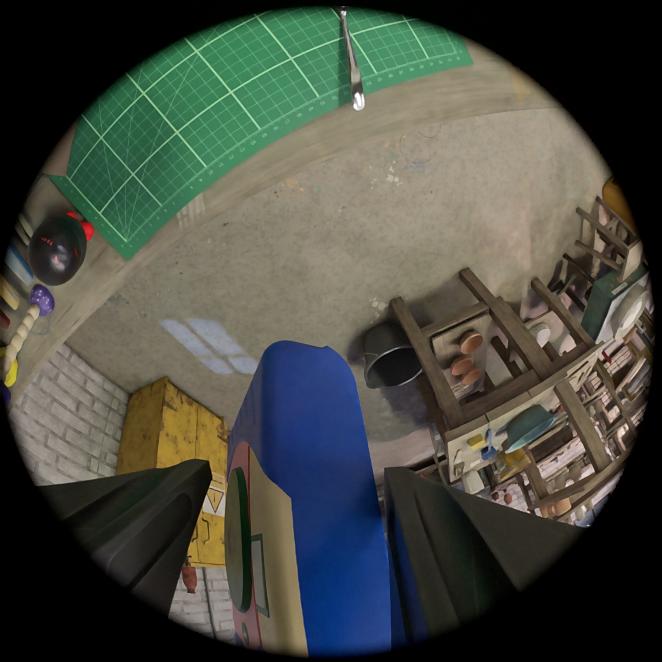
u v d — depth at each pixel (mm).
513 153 952
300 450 55
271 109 163
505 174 1033
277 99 158
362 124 184
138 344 1369
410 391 2154
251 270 1218
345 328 1560
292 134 183
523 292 1619
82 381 1279
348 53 129
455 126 869
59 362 1143
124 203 183
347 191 1043
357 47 132
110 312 1189
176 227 216
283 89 152
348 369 77
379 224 1167
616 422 1514
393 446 2929
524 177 1043
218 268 1177
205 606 1123
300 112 168
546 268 1500
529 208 1174
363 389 2004
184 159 175
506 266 1439
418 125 187
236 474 66
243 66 132
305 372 70
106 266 220
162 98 133
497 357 2101
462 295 1541
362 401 2117
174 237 222
